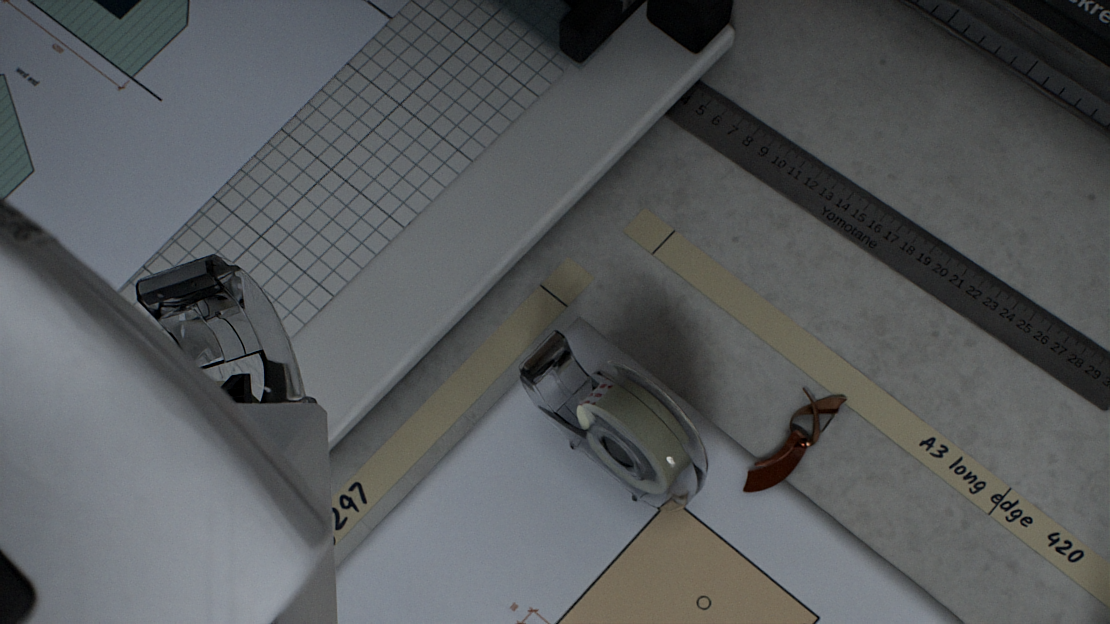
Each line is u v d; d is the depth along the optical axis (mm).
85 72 820
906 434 777
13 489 179
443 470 772
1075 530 761
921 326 796
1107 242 810
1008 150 828
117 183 799
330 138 808
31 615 181
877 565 755
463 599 751
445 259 787
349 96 815
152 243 788
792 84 841
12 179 800
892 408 781
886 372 788
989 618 747
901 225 813
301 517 190
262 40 826
